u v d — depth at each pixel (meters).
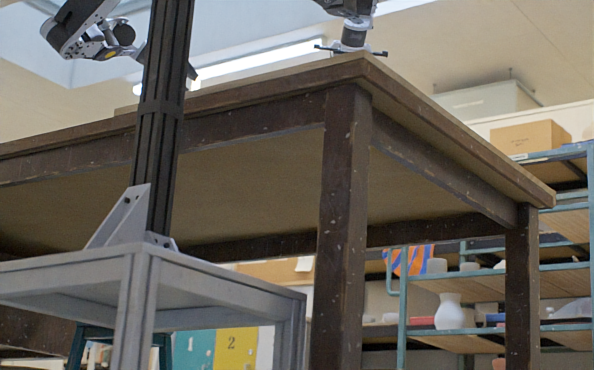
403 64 5.696
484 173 2.256
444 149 2.119
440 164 2.112
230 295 1.552
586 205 3.585
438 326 3.891
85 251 1.496
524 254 2.397
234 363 5.129
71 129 2.231
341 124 1.785
